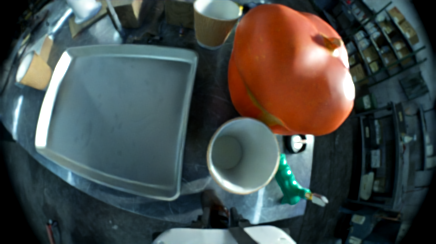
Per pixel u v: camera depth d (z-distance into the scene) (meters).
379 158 1.130
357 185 1.410
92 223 0.645
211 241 0.064
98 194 0.184
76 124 0.204
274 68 0.128
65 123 0.194
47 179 0.572
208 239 0.067
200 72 0.300
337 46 0.121
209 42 0.288
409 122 0.730
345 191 1.314
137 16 0.261
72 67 0.225
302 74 0.126
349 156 1.475
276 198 0.264
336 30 2.082
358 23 1.435
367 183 1.041
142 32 0.296
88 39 0.255
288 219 1.062
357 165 1.496
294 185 0.221
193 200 0.231
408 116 0.709
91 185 0.184
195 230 0.082
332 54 0.134
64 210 0.558
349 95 0.125
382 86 1.335
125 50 0.254
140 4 0.252
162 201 0.217
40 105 0.171
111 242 0.640
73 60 0.230
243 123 0.190
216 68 0.312
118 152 0.220
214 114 0.283
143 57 0.278
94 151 0.205
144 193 0.187
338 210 1.213
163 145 0.245
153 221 0.833
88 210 0.678
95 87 0.235
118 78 0.254
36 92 0.169
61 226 0.456
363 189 1.071
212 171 0.150
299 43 0.116
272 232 0.071
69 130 0.195
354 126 1.668
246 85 0.167
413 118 0.652
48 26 0.206
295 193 0.206
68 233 0.465
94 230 0.624
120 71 0.259
